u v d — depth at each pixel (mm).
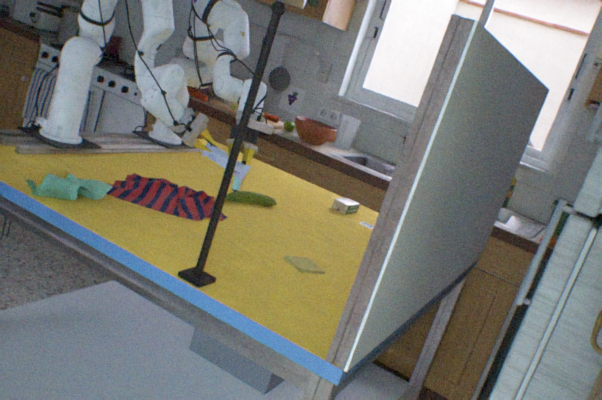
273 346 1230
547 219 3131
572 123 3052
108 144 2163
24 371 1818
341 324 1164
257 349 1271
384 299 1211
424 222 1258
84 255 1439
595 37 3105
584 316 1324
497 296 2683
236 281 1406
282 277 1520
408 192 1091
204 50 2306
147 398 1885
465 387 2769
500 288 2675
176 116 1786
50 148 1858
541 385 1372
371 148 3524
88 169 1841
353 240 2036
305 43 3667
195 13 2141
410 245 1227
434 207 1287
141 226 1540
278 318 1293
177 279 1319
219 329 1307
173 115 1778
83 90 1921
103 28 1880
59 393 1776
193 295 1303
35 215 1497
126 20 4201
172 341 2245
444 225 1464
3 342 1917
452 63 1043
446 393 2810
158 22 1767
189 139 1784
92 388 1845
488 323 2707
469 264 2165
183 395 1958
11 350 1893
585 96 3019
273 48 3764
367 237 2128
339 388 1242
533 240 2607
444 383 2811
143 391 1911
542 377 1370
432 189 1206
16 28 3861
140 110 3505
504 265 2662
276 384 2172
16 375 1790
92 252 1428
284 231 1885
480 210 1889
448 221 1489
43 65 3807
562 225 2929
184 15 3994
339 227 2134
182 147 2405
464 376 2768
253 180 2379
